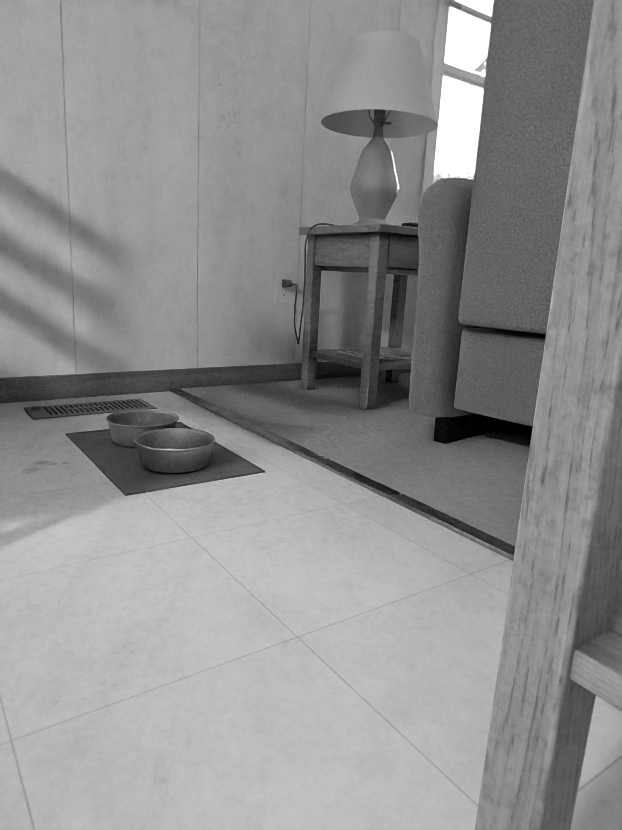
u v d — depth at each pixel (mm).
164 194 1880
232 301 2097
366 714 581
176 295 1976
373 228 1725
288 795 487
